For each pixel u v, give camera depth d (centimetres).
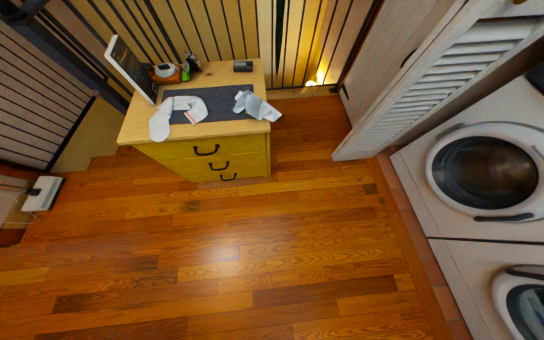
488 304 71.8
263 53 201.0
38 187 106.5
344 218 104.6
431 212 93.3
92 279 91.7
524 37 44.7
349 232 101.0
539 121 54.3
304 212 106.4
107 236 101.2
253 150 71.8
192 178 98.1
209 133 54.3
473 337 78.6
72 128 127.0
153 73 62.2
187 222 104.3
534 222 57.2
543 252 55.9
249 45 190.8
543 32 43.7
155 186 114.8
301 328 82.2
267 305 86.2
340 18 139.2
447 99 66.1
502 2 36.3
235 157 76.6
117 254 96.9
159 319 84.1
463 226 78.4
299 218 104.8
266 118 55.6
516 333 61.2
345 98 139.7
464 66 52.5
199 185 114.8
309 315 84.3
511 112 60.1
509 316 62.9
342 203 108.6
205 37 178.8
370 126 79.6
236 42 186.6
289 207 107.8
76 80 141.0
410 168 104.2
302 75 235.9
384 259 94.7
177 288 89.6
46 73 121.3
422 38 71.5
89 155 145.8
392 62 88.5
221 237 100.4
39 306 86.8
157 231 102.2
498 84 74.8
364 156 116.8
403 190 112.1
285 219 104.6
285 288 89.2
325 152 125.3
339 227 102.3
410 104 67.3
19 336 81.7
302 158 123.3
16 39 107.6
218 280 91.1
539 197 53.1
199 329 82.3
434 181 86.4
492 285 66.9
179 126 55.6
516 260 62.3
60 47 42.7
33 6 38.3
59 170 123.6
